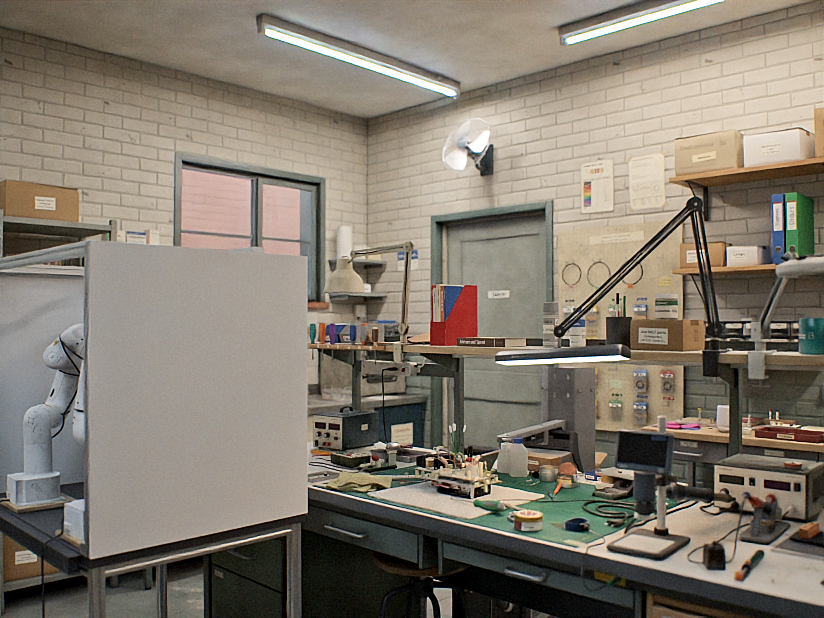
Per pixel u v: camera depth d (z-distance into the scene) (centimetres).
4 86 380.6
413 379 530.5
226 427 196.1
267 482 205.0
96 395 171.4
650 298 404.0
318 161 532.7
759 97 366.9
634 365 410.0
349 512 219.9
